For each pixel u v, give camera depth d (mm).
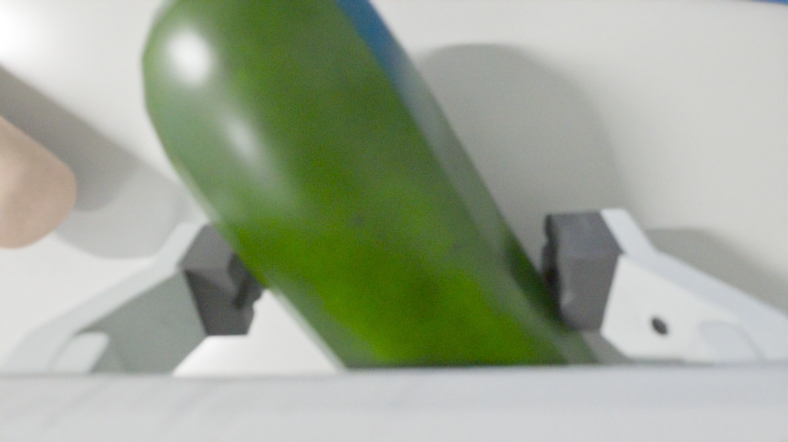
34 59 126
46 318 136
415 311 79
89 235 132
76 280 134
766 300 119
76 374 67
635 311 84
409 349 81
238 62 66
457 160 83
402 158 75
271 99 68
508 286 84
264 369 133
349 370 87
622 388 52
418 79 81
